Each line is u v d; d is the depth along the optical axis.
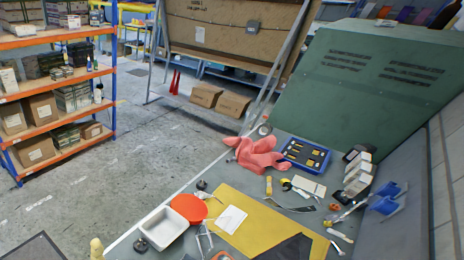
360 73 1.099
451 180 0.614
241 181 1.050
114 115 2.672
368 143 1.116
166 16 3.001
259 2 2.139
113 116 2.685
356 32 1.041
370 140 1.195
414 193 0.694
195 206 0.893
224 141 1.234
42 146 2.255
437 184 0.657
